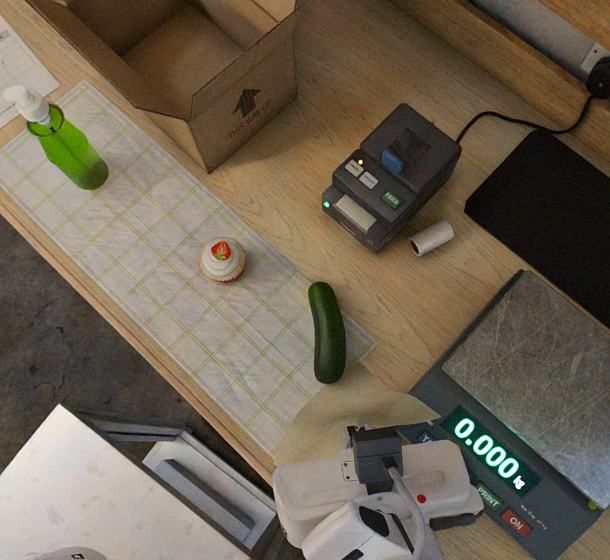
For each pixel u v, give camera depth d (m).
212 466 1.511
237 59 0.686
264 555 0.928
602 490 0.697
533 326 0.753
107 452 0.869
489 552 0.757
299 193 0.901
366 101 0.943
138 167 0.917
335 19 0.987
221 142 0.866
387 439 0.522
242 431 0.804
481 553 0.757
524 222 0.876
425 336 0.836
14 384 1.728
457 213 0.887
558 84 0.857
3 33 0.990
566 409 0.724
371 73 0.957
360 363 0.825
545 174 0.897
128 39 0.954
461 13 0.892
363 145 0.805
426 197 0.845
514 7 0.864
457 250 0.871
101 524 0.842
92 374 1.732
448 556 0.757
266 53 0.773
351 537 0.478
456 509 0.562
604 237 0.868
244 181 0.908
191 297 0.857
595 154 0.910
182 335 0.842
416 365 0.825
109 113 0.944
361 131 0.928
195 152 0.858
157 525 0.840
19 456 0.870
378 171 0.801
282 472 0.590
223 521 1.380
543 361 0.741
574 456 0.709
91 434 0.877
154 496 0.851
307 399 0.813
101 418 0.993
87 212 0.897
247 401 0.814
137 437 1.219
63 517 0.845
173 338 0.841
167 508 0.846
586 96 0.837
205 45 0.972
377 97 0.945
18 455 0.870
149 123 0.939
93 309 1.786
